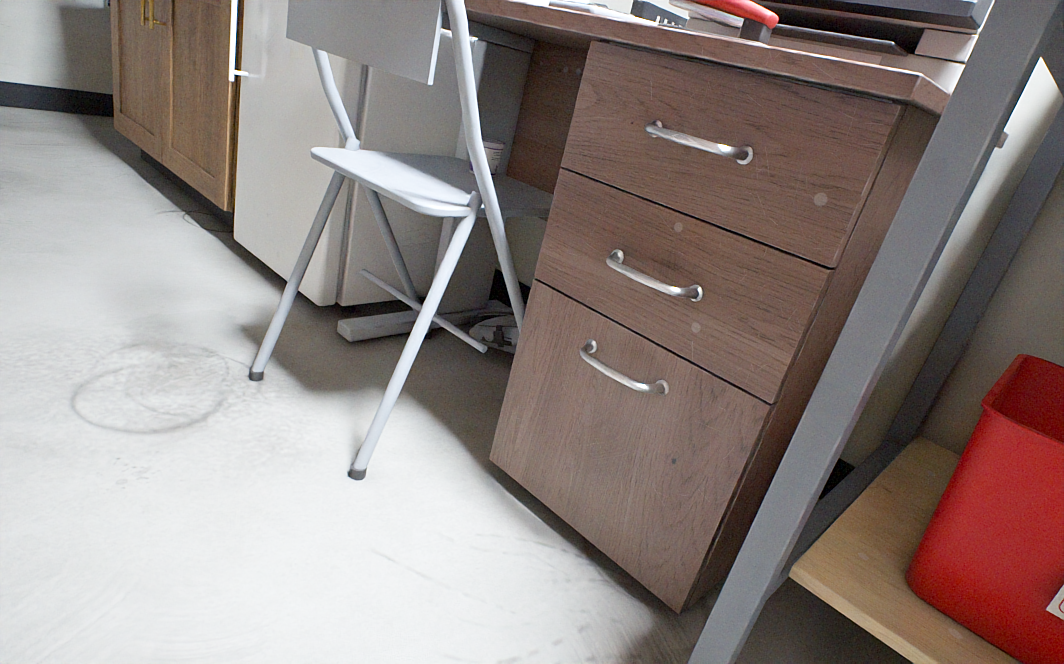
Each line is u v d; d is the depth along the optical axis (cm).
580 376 94.6
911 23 78.7
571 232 92.0
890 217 76.0
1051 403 88.0
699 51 72.9
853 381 57.9
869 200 67.1
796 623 96.7
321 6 91.2
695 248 78.9
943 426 115.0
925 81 60.0
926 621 69.0
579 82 138.4
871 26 85.7
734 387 77.9
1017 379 89.3
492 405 135.3
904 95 59.7
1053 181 95.1
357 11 85.6
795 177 69.5
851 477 98.8
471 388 140.0
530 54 146.6
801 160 68.8
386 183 98.6
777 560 65.4
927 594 71.2
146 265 158.5
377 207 128.6
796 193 69.7
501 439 108.8
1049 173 95.3
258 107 156.0
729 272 76.3
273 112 151.2
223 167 174.2
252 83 156.4
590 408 94.1
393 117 142.1
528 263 180.1
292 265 155.4
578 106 88.1
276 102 149.6
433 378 140.1
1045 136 95.0
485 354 157.3
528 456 104.7
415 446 115.5
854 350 57.4
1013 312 105.7
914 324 116.0
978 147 49.2
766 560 66.2
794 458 62.7
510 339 147.6
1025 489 62.7
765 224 72.5
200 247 177.1
